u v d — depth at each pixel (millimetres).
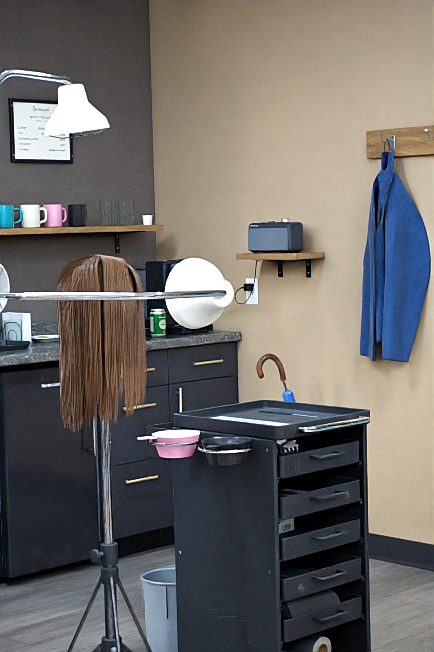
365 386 5594
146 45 6353
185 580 3812
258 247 5739
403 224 5317
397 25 5354
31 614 4934
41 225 5965
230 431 3644
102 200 6200
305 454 3624
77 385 3343
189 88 6203
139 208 6357
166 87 6311
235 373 6093
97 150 6170
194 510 3766
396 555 5537
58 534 5439
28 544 5337
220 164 6097
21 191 5884
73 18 6050
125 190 6294
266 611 3596
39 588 5287
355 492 3775
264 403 4057
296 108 5755
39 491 5366
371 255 5364
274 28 5812
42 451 5369
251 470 3599
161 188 6382
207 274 3047
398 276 5299
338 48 5572
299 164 5765
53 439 5405
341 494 3673
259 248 5736
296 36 5728
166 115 6324
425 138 5272
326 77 5628
